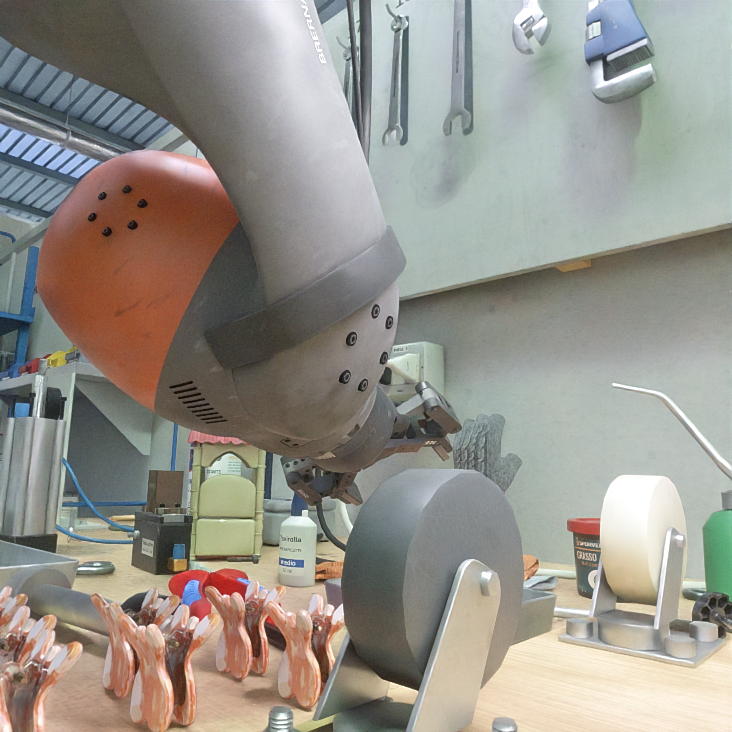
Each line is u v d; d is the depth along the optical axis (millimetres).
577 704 238
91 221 265
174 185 271
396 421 465
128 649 290
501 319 906
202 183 274
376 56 1113
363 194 255
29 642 252
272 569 689
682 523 356
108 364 278
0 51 9309
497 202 884
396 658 176
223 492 749
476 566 189
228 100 210
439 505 186
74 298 265
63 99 10496
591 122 799
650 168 736
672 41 739
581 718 224
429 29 1029
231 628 327
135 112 10924
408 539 177
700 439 486
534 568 632
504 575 209
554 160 829
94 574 605
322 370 261
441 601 182
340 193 241
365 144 332
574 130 814
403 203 1012
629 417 758
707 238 724
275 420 268
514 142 878
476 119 932
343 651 191
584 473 787
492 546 205
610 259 804
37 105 10512
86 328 269
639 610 513
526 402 858
